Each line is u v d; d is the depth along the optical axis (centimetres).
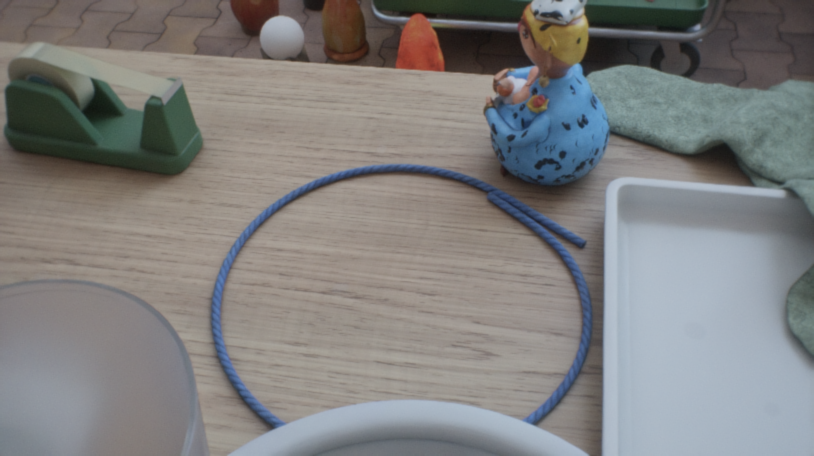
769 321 45.0
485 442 17.8
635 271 48.0
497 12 201.8
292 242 51.5
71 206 54.8
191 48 232.1
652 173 54.3
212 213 53.7
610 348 41.8
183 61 66.3
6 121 61.8
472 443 17.9
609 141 56.8
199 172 56.6
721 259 48.3
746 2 234.9
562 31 46.5
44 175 57.2
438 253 50.3
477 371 44.1
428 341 45.6
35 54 54.1
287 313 47.5
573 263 48.4
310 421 18.2
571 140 50.3
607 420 38.9
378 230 51.9
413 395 43.2
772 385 42.2
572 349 44.8
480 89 61.7
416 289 48.3
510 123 51.5
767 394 41.8
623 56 219.2
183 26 240.5
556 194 53.4
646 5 199.9
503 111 52.5
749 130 52.9
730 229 49.9
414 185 54.6
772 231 49.7
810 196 46.7
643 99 58.6
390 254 50.4
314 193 54.6
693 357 43.6
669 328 45.0
